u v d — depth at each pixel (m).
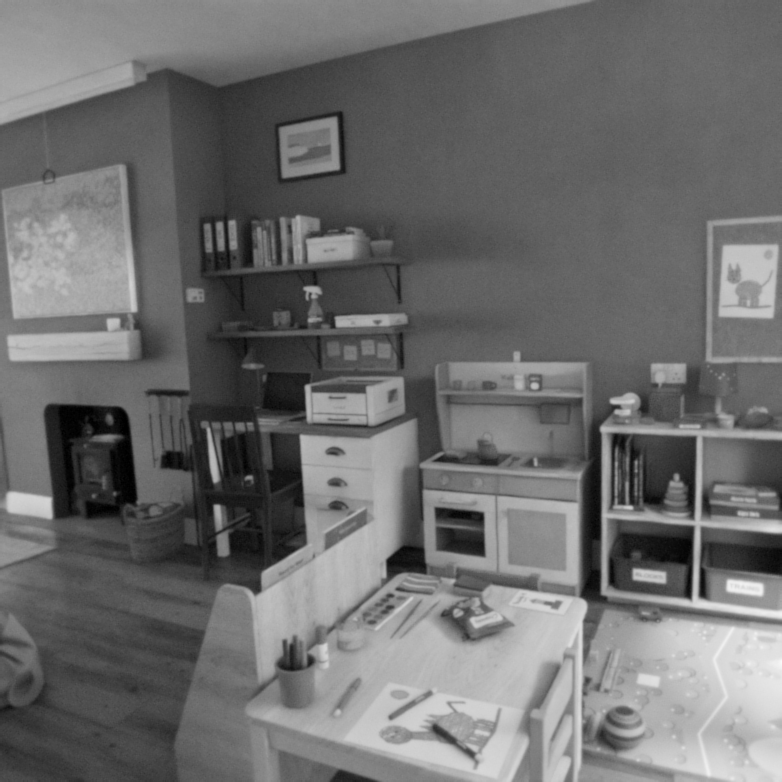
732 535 2.875
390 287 3.483
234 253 3.597
